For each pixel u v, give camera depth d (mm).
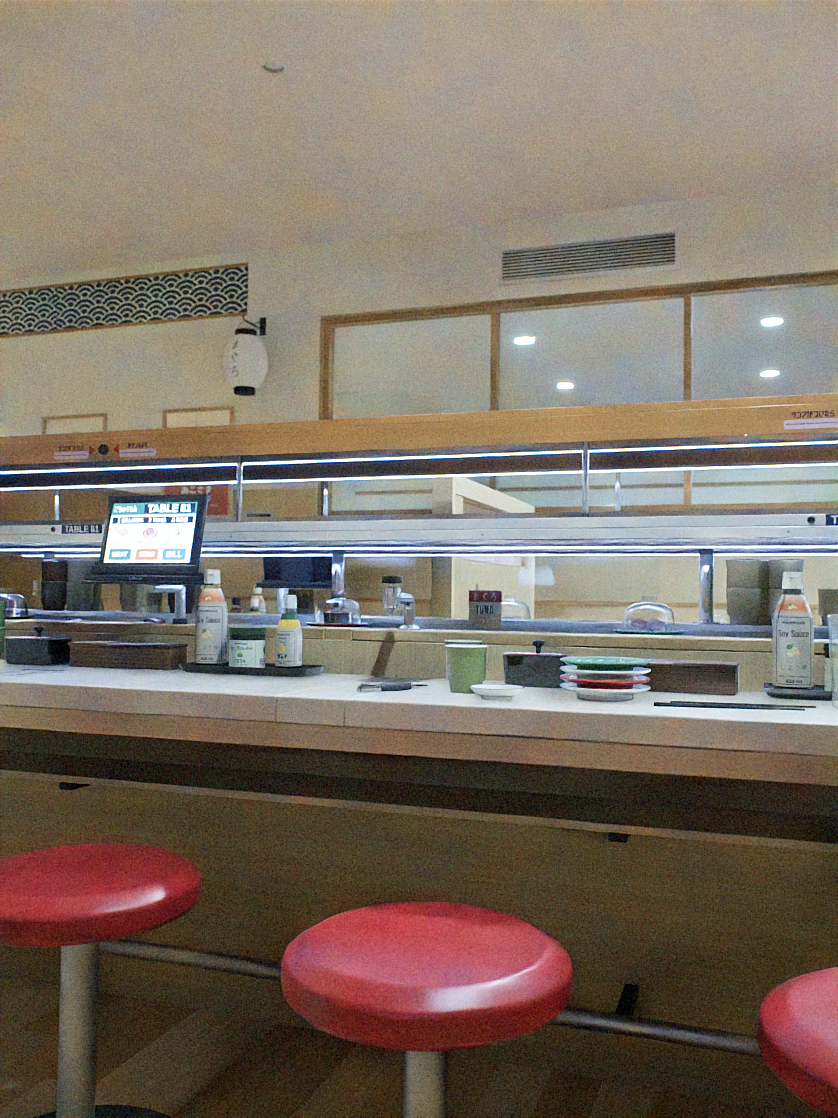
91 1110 1476
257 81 3629
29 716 1764
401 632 2013
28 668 2079
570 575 4760
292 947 1200
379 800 1755
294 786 1873
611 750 1419
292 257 5343
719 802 1734
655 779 1772
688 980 1738
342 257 5243
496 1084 1761
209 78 3613
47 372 5858
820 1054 930
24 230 5163
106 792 2161
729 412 1923
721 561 4529
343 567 2453
